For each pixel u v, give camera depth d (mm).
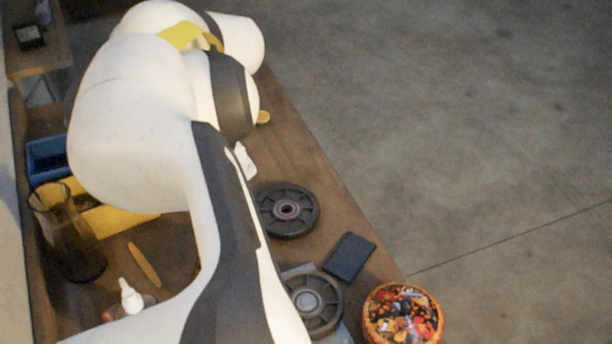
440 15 3316
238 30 904
